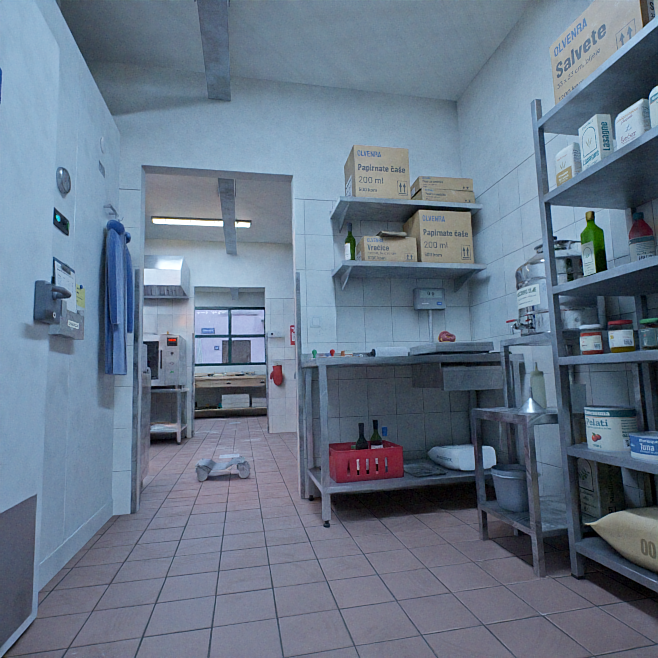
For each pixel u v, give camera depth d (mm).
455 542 1953
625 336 1435
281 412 6342
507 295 2712
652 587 1281
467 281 3167
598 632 1247
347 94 3138
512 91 2644
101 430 2344
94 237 2260
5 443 1216
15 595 1259
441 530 2108
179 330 6180
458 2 2446
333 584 1588
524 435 1663
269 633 1293
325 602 1461
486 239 2937
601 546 1538
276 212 5411
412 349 2807
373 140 3138
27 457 1340
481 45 2771
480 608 1394
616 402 1930
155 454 4679
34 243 1398
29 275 1363
